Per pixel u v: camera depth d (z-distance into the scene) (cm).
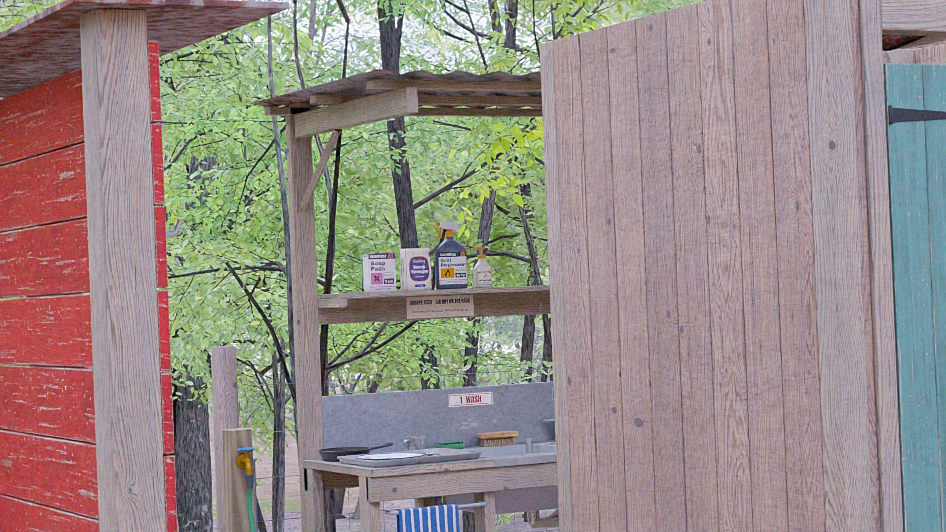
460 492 753.7
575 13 1109.0
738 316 455.9
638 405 494.1
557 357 528.1
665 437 483.9
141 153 343.4
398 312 812.7
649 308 488.4
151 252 343.7
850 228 426.7
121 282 341.2
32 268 412.0
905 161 433.9
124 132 342.2
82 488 385.9
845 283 425.6
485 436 817.3
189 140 1185.7
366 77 711.0
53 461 402.8
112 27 341.7
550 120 527.6
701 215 467.6
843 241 425.7
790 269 438.2
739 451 457.1
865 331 428.9
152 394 343.1
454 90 726.0
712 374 466.0
